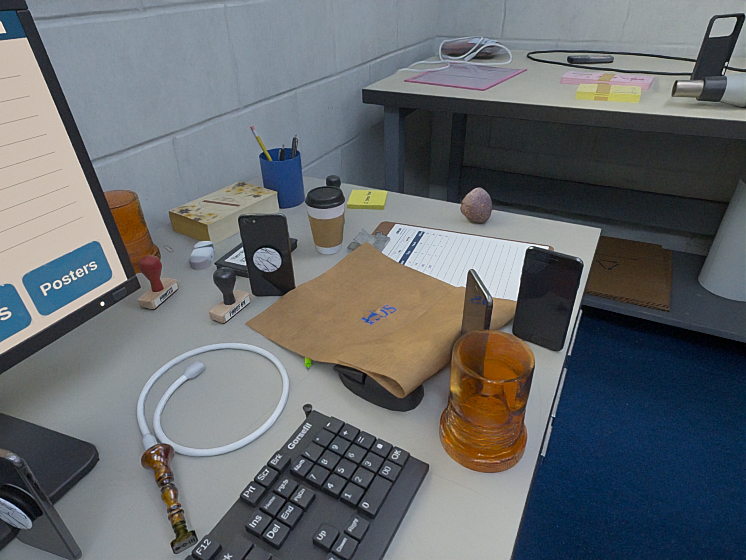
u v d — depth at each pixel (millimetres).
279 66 1185
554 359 631
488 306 509
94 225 535
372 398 567
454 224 951
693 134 1098
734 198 1525
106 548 443
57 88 478
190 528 455
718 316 1534
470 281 553
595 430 1461
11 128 452
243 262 813
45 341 509
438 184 2301
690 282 1690
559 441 1430
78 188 513
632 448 1408
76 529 458
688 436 1441
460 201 2294
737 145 1726
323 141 1429
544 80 1422
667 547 1180
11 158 456
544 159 2031
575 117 1184
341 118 1488
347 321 690
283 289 751
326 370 622
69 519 466
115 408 578
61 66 752
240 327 698
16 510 387
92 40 784
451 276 791
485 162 2148
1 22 433
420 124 2052
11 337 482
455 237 900
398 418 555
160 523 460
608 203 1906
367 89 1388
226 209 930
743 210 1492
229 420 558
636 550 1175
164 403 575
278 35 1158
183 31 926
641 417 1499
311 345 646
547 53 1778
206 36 975
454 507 466
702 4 1589
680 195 1877
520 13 1817
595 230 918
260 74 1133
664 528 1218
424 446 523
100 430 552
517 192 2044
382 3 1548
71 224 513
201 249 856
